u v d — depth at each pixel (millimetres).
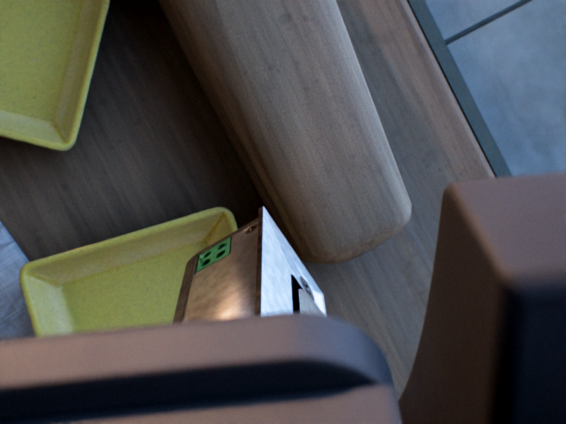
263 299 163
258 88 277
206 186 316
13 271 299
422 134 335
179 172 314
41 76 301
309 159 279
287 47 279
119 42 312
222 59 277
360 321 326
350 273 326
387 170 286
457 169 338
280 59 279
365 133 284
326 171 280
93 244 286
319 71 281
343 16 331
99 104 310
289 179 278
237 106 278
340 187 280
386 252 330
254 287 174
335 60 283
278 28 279
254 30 277
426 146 335
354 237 281
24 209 302
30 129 291
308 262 308
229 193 318
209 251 212
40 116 300
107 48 311
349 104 283
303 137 279
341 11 331
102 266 298
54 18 303
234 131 299
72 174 306
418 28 338
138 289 303
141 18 315
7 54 299
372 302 327
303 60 280
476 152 340
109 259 296
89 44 293
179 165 314
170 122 315
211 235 307
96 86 310
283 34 279
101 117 309
